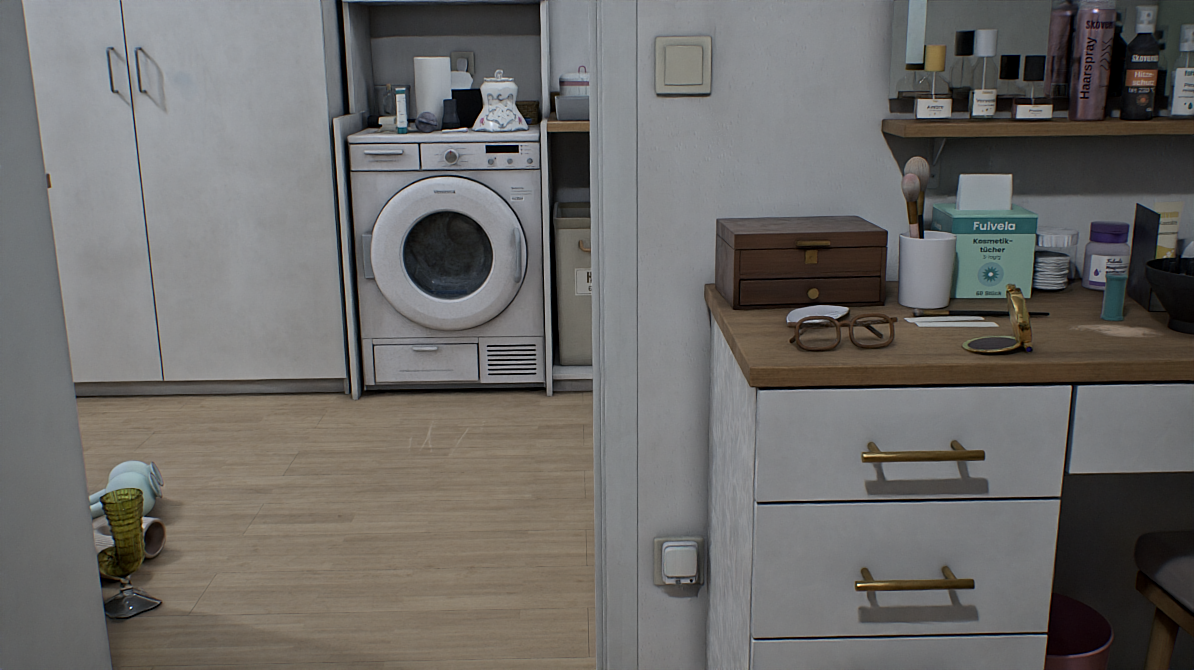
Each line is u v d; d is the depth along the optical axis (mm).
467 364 3684
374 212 3555
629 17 1614
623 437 1775
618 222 1689
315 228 3569
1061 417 1286
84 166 3503
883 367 1264
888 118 1659
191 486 2956
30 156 1626
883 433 1286
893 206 1692
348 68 3655
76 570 1754
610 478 1795
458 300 3592
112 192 3525
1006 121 1586
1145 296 1509
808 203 1688
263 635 2202
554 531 2661
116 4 3384
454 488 2926
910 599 1340
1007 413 1283
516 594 2357
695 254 1703
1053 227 1649
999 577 1335
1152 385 1279
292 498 2871
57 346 1702
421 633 2204
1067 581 1857
